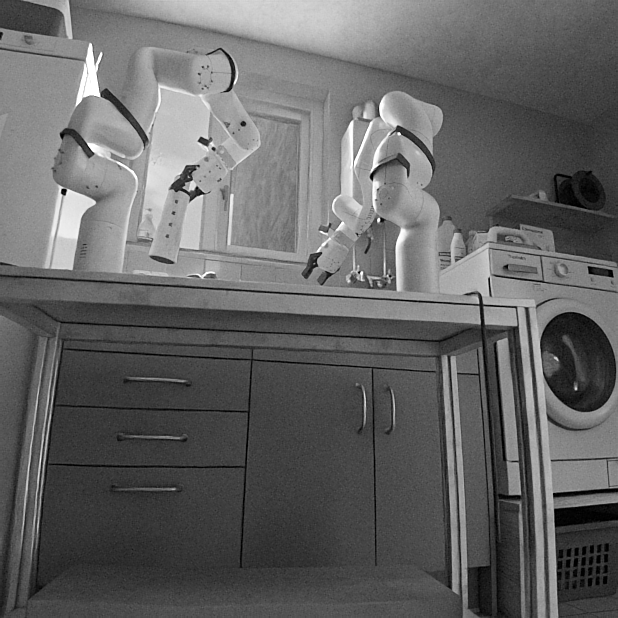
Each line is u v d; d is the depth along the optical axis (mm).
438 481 1421
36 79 1294
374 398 1431
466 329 1093
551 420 1573
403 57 2445
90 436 1196
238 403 1317
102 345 1259
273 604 775
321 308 840
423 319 863
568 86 2583
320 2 2133
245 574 947
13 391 1091
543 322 1595
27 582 951
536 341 882
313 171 2372
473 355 1564
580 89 2598
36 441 1028
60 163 943
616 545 1539
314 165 2382
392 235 2286
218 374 1322
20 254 1171
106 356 1255
